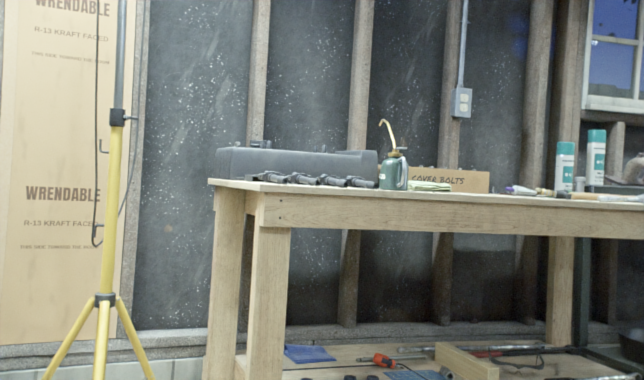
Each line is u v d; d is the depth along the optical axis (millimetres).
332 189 1675
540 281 2849
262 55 2294
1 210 2013
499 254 2774
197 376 2231
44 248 2057
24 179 2034
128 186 1975
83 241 2095
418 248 2634
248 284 2289
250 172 1979
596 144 2706
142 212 2241
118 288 2134
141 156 2152
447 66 2630
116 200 1779
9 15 2015
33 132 2041
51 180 2060
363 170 2117
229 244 2144
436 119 2657
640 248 3039
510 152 2784
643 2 2966
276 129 2408
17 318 2035
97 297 1764
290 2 2424
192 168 2300
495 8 2744
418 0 2614
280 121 2413
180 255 2291
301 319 2456
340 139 2503
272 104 2403
